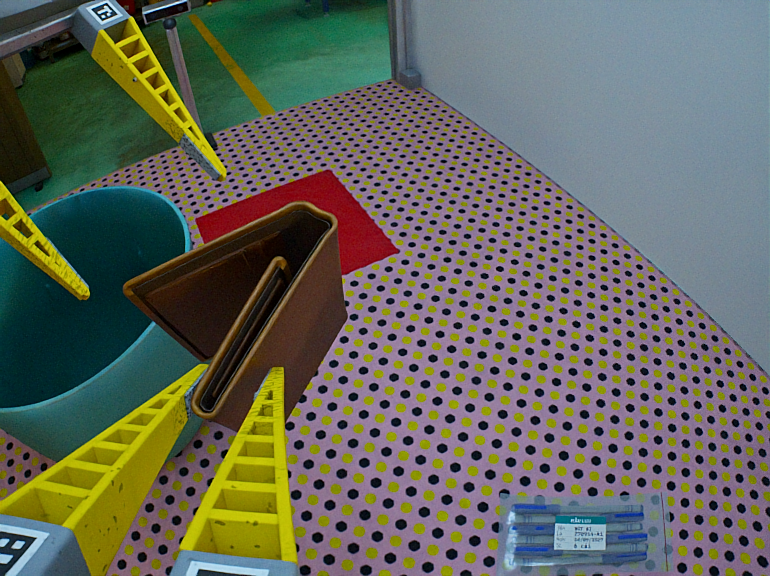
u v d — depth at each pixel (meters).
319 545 0.486
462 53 0.974
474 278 0.736
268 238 0.207
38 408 0.335
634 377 0.602
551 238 0.787
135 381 0.392
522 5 0.758
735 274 0.590
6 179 2.361
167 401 0.161
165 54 3.706
